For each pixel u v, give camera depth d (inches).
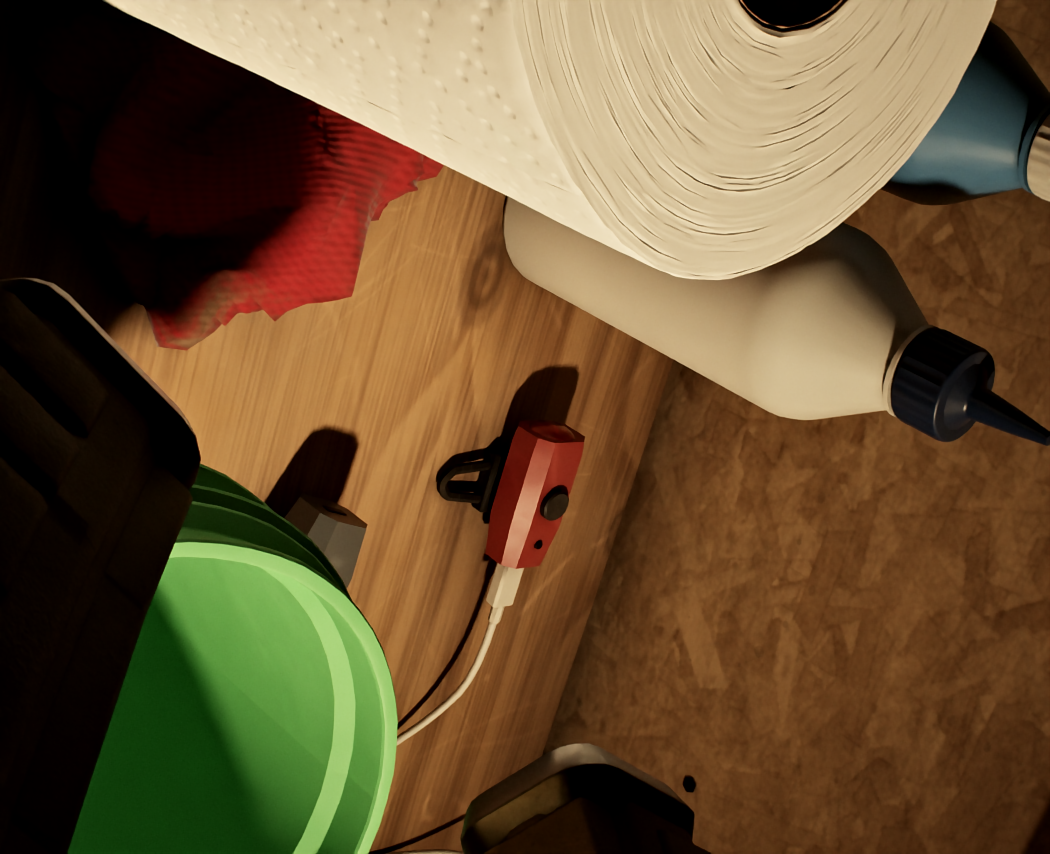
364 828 16.24
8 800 2.99
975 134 21.00
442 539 27.26
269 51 11.91
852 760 27.18
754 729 28.71
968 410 20.43
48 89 18.64
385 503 25.98
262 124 20.04
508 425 27.14
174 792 17.81
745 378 21.90
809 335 21.10
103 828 17.93
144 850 17.58
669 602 30.11
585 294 24.06
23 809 3.03
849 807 27.22
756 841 28.69
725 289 21.75
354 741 16.25
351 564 23.89
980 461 25.32
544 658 30.65
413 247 24.04
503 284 25.64
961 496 25.59
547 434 26.37
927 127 11.89
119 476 3.98
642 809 5.40
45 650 3.33
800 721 27.97
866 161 11.52
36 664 3.28
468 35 9.22
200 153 19.89
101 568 3.73
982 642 25.33
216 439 23.10
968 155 21.17
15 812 3.01
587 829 5.11
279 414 23.69
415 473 26.14
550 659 30.79
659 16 9.53
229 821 17.27
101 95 18.86
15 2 18.20
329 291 20.88
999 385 25.05
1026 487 24.73
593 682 31.55
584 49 9.25
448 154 11.08
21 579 3.40
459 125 10.31
